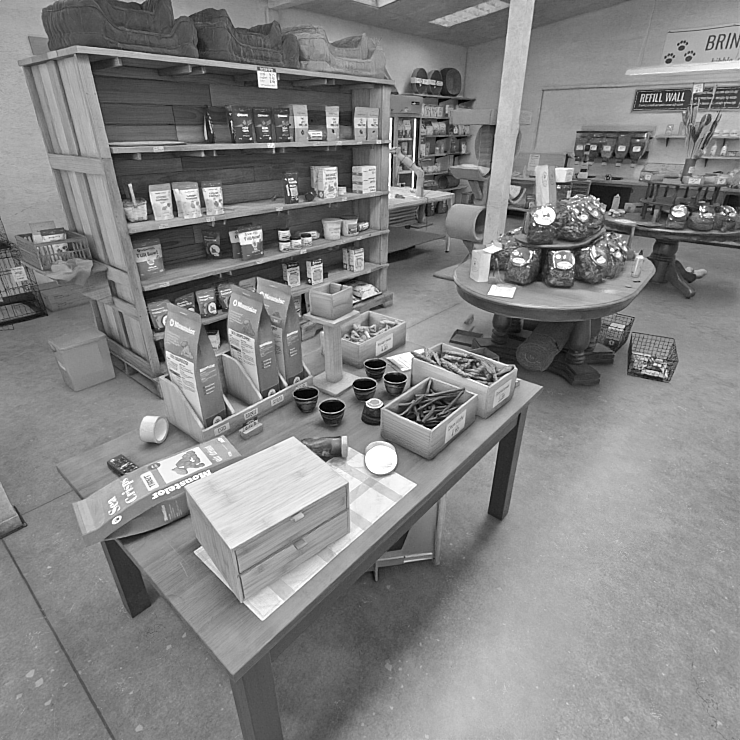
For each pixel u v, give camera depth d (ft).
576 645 5.532
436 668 5.294
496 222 16.181
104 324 11.817
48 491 7.847
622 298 9.196
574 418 9.843
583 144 27.196
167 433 5.387
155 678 5.192
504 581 6.309
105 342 11.833
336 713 4.886
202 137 10.823
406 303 16.234
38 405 10.263
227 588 3.581
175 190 9.902
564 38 26.913
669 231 15.222
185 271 10.588
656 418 9.848
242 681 3.336
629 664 5.337
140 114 9.702
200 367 4.898
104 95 9.120
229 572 3.439
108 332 11.827
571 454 8.760
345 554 3.868
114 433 9.332
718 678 5.203
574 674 5.238
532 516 7.363
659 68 22.695
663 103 24.933
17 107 14.570
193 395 5.074
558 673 5.248
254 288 11.894
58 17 7.701
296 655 5.421
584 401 10.454
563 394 10.726
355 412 5.790
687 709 4.925
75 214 10.501
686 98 24.246
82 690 5.081
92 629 5.697
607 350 11.988
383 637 5.614
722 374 11.608
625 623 5.778
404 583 6.278
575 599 6.070
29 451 8.811
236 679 3.057
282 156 12.617
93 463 4.906
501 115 14.836
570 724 4.800
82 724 4.792
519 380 6.355
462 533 7.053
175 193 9.919
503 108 14.723
